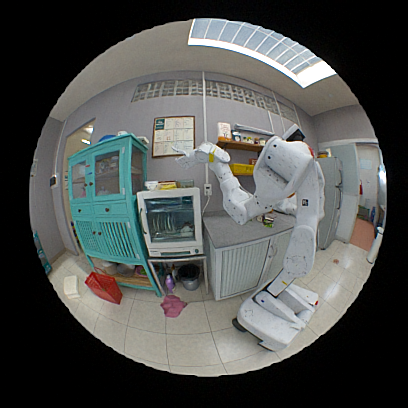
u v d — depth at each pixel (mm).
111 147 571
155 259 758
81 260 830
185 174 1122
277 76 745
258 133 1216
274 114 1227
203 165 1145
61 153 548
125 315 413
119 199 644
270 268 834
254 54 478
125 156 612
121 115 839
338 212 991
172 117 990
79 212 529
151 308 634
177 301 753
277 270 872
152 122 958
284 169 238
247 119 1161
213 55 575
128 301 617
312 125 1466
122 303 552
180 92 979
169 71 821
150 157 1022
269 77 839
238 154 1203
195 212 789
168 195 736
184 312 664
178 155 1066
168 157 1062
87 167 530
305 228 300
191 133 1063
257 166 303
